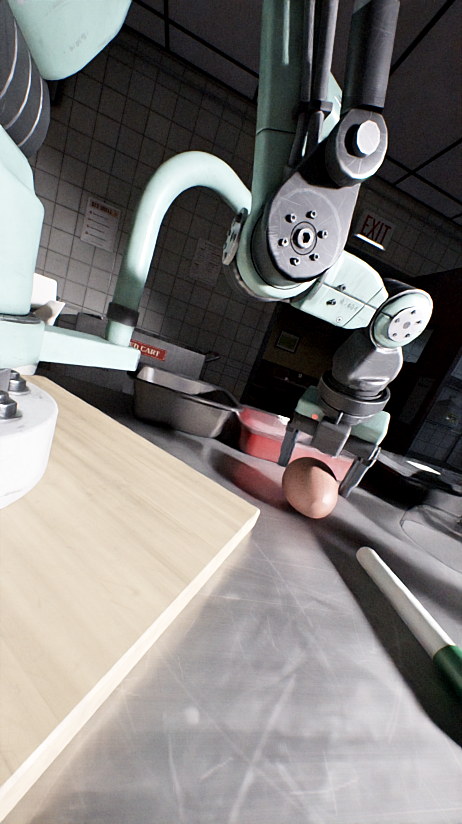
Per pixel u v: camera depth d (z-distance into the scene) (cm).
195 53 170.5
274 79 12.9
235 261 16.5
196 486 24.5
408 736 13.1
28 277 14.9
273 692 13.0
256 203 14.6
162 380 50.3
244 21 144.8
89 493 18.8
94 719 10.1
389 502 43.6
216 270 217.8
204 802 9.2
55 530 15.0
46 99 14.2
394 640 18.3
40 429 16.0
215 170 27.9
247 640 14.9
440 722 14.3
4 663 9.3
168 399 38.0
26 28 11.4
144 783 9.1
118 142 185.7
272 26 12.3
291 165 13.6
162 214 26.0
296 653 15.1
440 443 303.2
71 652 10.2
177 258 211.7
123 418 38.9
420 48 130.3
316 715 12.7
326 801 10.2
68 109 177.1
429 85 143.6
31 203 13.3
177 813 8.8
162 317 222.8
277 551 22.8
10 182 12.0
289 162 13.7
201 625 14.8
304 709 12.7
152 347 170.0
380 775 11.4
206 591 16.9
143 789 9.0
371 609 20.2
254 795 9.7
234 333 234.9
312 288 16.9
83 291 209.1
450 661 16.4
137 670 12.0
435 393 181.4
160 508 19.9
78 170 187.1
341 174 12.1
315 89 12.9
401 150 185.3
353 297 17.7
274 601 17.9
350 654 16.2
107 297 212.7
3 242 12.6
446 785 11.9
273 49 12.6
